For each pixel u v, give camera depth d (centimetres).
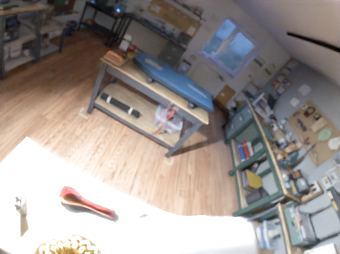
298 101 265.9
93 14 344.7
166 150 227.2
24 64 176.2
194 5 312.2
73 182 58.9
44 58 206.8
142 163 190.5
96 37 346.1
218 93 432.2
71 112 178.9
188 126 298.8
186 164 229.8
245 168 273.0
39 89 169.5
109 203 61.7
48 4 179.7
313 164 185.7
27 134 129.6
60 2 204.1
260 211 214.2
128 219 61.3
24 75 166.5
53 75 197.4
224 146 323.5
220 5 302.4
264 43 333.3
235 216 202.6
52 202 48.9
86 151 159.5
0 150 103.4
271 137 248.1
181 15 328.2
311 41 151.2
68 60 236.3
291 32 196.8
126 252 5.2
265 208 222.7
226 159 295.6
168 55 332.7
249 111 307.6
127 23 355.5
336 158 155.4
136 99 226.7
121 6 326.4
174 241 5.4
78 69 236.1
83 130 173.6
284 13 159.3
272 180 241.5
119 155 180.1
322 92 218.4
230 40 360.2
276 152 210.4
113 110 187.8
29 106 148.1
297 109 261.2
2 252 27.6
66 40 271.0
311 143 202.2
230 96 432.4
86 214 53.5
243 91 405.3
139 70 167.5
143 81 156.2
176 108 170.5
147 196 164.3
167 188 185.1
